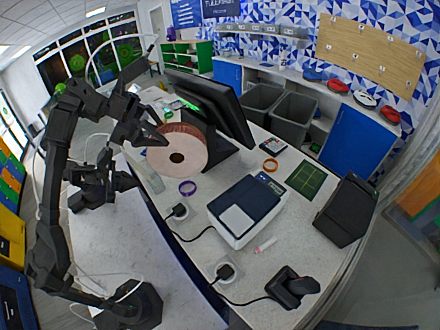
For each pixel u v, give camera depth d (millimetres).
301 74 1516
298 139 1006
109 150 372
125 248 573
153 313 404
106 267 511
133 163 516
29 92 2515
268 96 1400
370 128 1038
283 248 455
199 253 464
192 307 433
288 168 664
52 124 159
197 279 950
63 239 178
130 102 315
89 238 591
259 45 1778
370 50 845
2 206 901
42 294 779
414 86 658
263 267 423
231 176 654
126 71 207
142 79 4596
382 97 999
